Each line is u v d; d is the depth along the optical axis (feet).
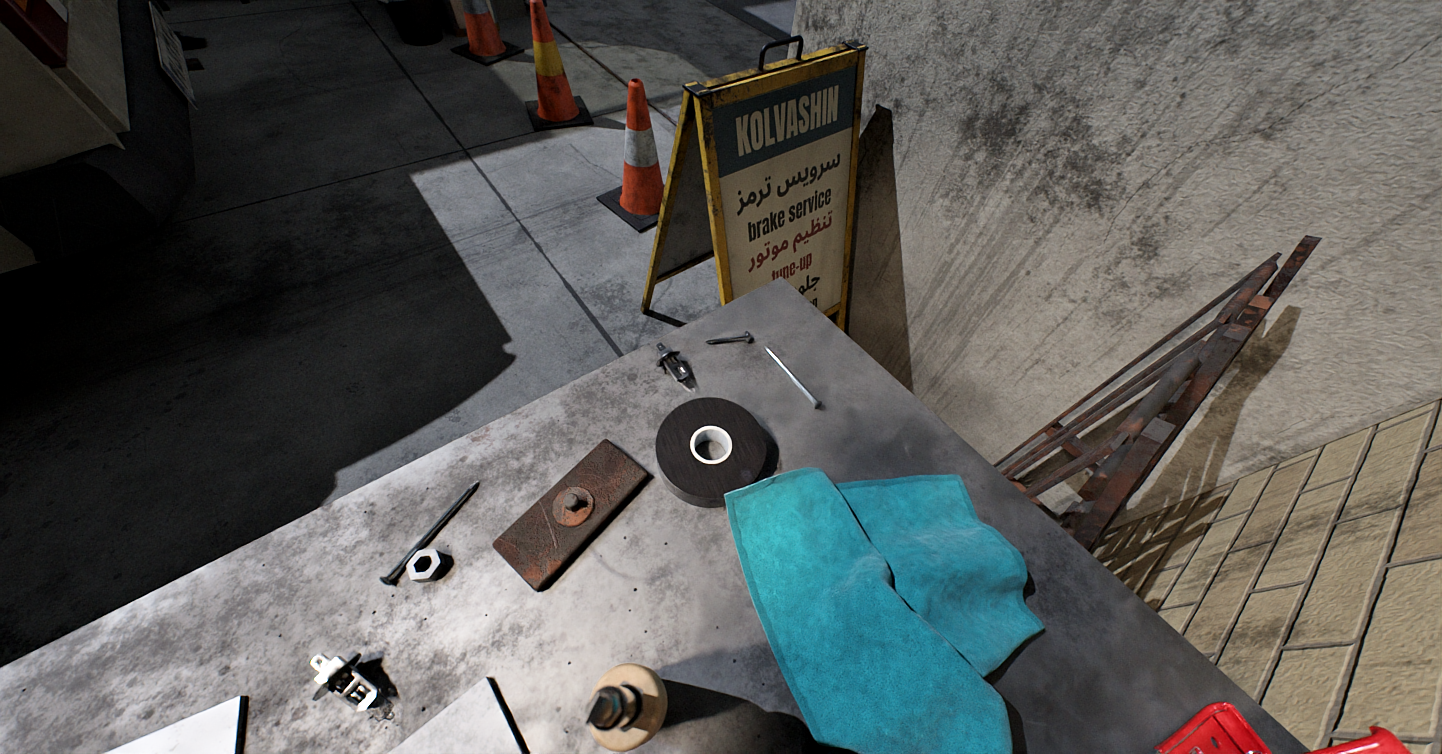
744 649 0.906
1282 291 2.024
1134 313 2.742
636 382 1.253
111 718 0.775
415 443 3.848
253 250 4.988
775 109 2.889
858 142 3.501
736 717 0.842
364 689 0.797
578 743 0.803
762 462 1.073
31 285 4.484
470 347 4.464
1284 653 1.532
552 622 0.907
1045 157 2.744
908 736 0.785
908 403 1.284
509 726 0.797
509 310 4.777
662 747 0.809
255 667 0.830
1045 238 2.944
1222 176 2.201
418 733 0.782
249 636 0.855
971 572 0.943
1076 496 3.607
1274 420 2.454
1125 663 0.945
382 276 4.914
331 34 8.201
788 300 1.484
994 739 0.754
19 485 3.414
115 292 4.515
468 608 0.910
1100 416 1.997
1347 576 1.598
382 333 4.479
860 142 3.716
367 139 6.383
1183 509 2.906
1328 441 2.324
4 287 4.445
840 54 3.020
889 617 0.854
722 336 1.373
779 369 1.318
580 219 5.732
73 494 3.407
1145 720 0.889
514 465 1.089
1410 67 1.697
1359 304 2.045
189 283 4.653
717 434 1.131
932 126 3.196
